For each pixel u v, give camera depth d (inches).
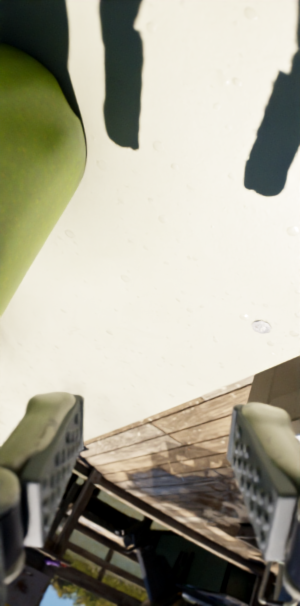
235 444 3.52
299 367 15.60
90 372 10.63
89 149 5.62
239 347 7.43
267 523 2.52
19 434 2.99
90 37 4.43
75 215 6.69
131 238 6.55
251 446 3.10
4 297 4.14
